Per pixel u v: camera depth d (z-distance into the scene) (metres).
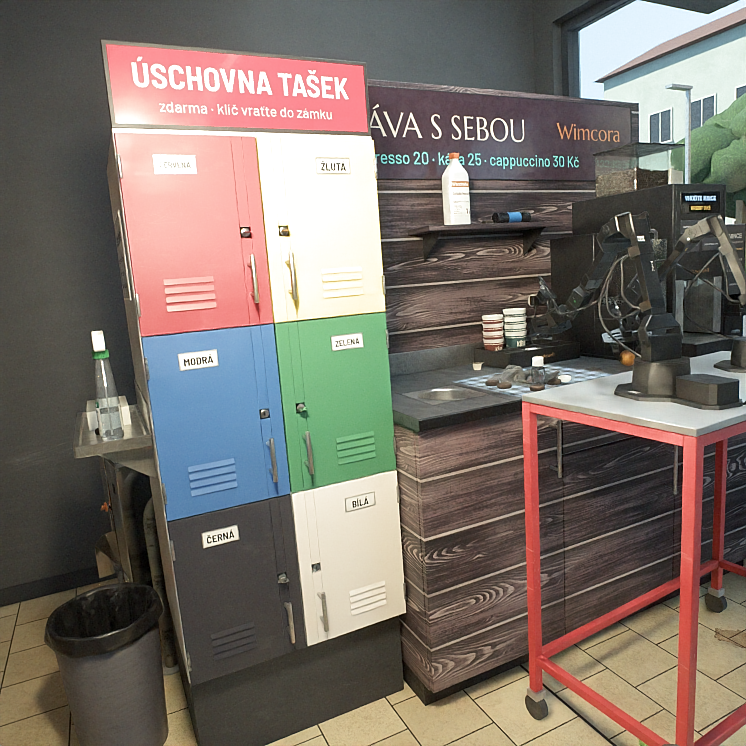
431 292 2.166
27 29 2.251
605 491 1.842
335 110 1.454
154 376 1.328
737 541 2.188
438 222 2.143
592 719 1.621
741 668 1.770
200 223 1.331
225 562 1.452
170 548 1.386
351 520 1.592
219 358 1.386
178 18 2.478
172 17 2.468
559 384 1.766
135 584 1.711
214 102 1.329
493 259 2.268
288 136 1.412
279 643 1.543
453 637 1.647
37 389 2.418
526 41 3.252
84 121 2.375
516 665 1.862
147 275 1.296
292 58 1.393
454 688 1.761
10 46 2.234
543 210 2.345
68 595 2.513
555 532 1.769
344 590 1.609
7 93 2.249
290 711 1.636
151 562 1.907
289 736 1.643
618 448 1.844
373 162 1.496
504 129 2.213
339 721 1.687
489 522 1.652
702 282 2.135
